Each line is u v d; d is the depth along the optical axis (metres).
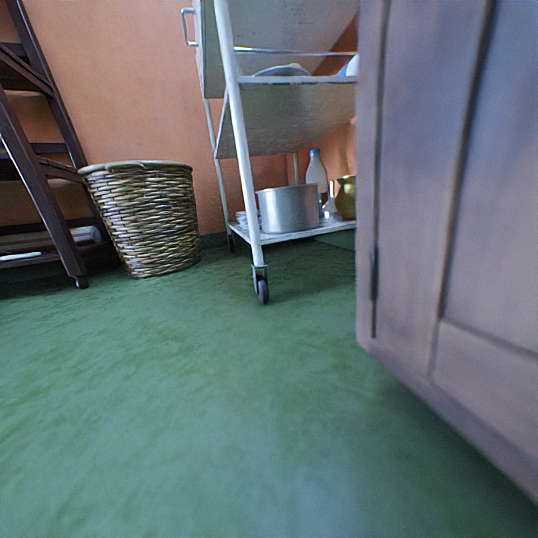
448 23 0.109
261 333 0.416
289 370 0.317
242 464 0.211
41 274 1.143
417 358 0.162
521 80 0.094
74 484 0.220
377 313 0.195
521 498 0.174
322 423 0.238
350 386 0.277
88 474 0.225
